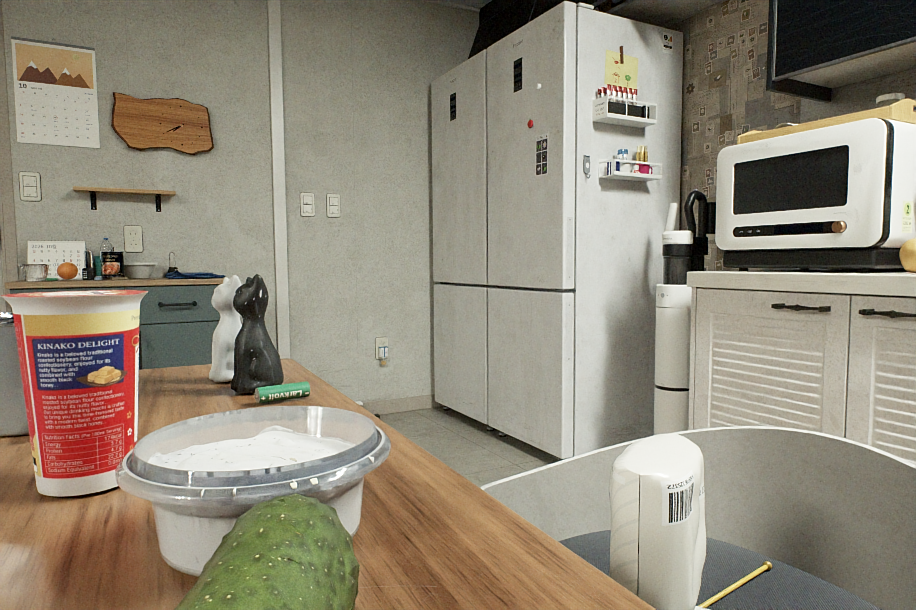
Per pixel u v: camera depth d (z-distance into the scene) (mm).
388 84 3346
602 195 2506
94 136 2694
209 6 2890
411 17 3386
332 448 311
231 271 3013
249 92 3001
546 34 2464
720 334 1919
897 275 1449
